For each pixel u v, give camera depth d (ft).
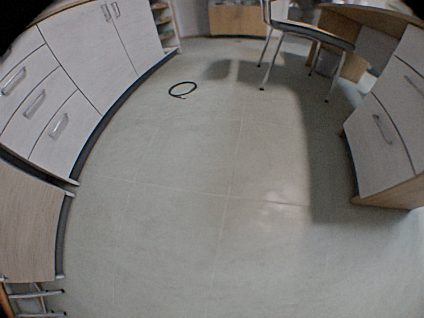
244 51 3.519
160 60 3.074
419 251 1.081
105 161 1.957
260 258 1.431
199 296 1.271
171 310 1.179
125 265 1.380
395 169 0.839
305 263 1.375
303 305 1.161
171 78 2.817
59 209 1.341
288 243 1.477
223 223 1.587
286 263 1.393
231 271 1.386
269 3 0.750
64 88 0.913
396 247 1.257
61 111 1.056
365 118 1.246
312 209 1.607
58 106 0.964
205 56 3.365
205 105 2.296
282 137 1.997
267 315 1.147
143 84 2.840
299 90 2.502
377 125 0.967
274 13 3.088
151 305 1.188
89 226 1.554
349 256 1.344
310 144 1.952
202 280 1.349
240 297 1.262
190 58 3.363
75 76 0.983
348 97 2.552
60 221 1.418
